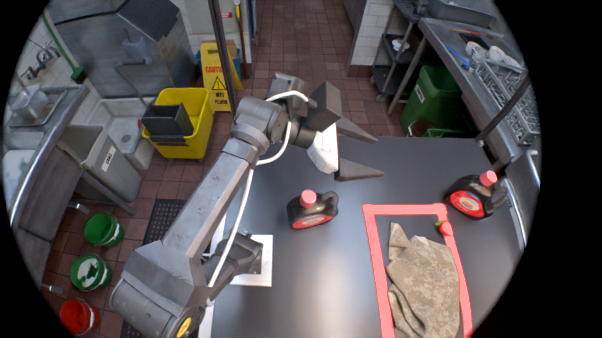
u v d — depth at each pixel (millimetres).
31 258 786
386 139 852
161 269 228
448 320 506
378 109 2173
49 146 874
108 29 1466
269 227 679
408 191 732
